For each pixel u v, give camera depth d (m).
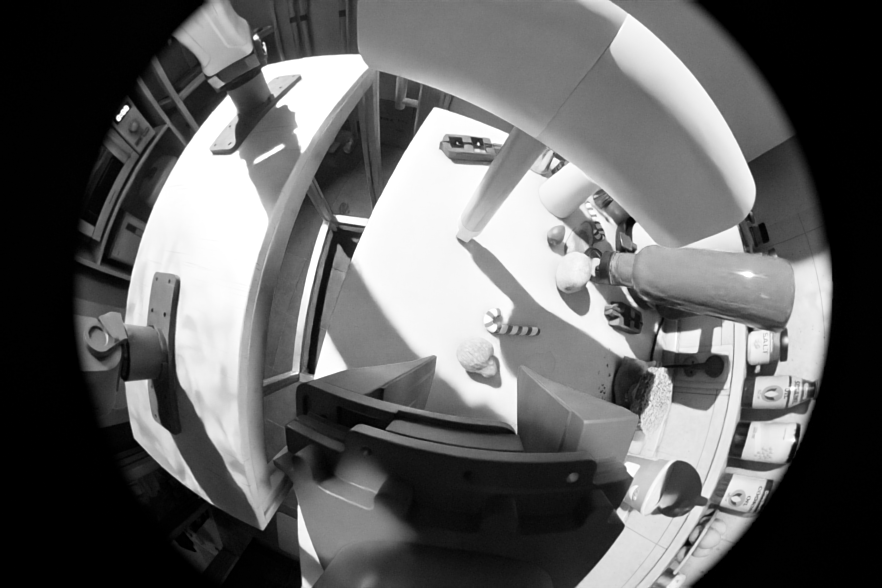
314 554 0.117
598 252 0.286
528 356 0.237
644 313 0.304
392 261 0.223
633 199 0.069
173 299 0.119
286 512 0.644
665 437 0.228
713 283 0.112
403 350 0.210
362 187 1.135
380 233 0.226
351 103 0.263
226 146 0.158
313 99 0.210
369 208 1.122
